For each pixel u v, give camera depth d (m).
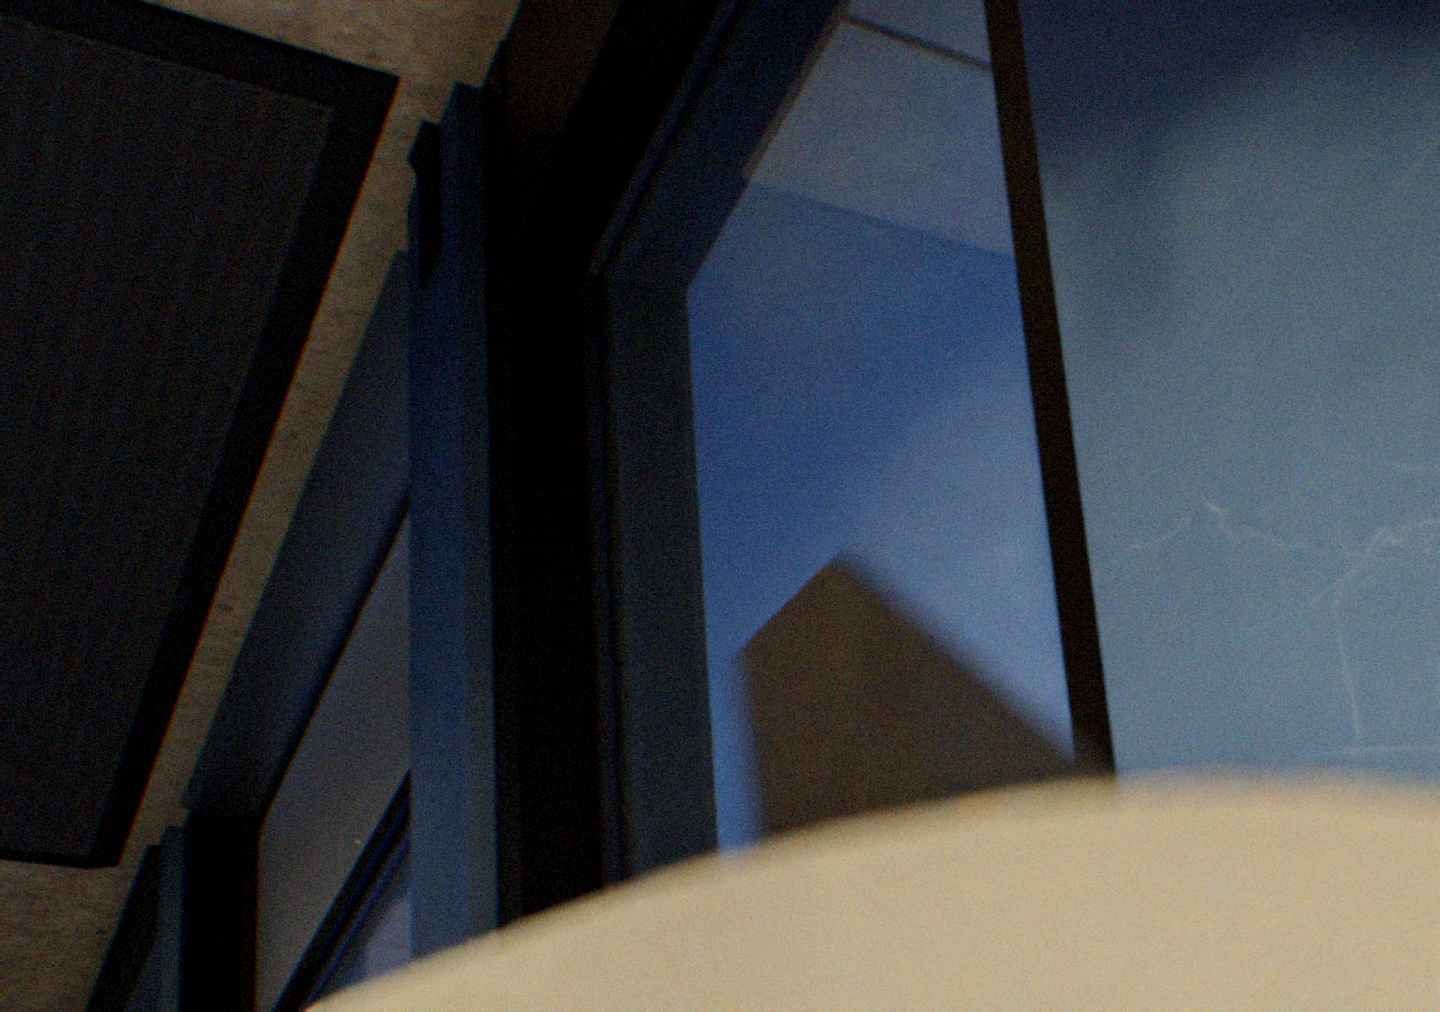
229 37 1.302
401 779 1.680
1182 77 0.594
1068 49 0.653
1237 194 0.565
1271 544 0.537
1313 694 0.517
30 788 2.097
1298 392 0.533
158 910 2.225
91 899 2.354
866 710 0.055
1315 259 0.531
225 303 1.510
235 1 1.288
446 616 1.267
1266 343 0.547
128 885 2.334
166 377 1.573
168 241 1.450
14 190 1.391
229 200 1.421
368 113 1.375
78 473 1.664
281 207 1.432
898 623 0.062
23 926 2.395
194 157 1.383
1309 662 0.519
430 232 1.375
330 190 1.429
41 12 1.269
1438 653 0.478
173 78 1.324
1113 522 0.606
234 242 1.457
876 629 0.060
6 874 2.276
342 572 1.834
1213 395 0.566
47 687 1.937
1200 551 0.565
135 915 2.351
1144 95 0.611
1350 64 0.526
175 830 2.222
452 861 1.207
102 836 2.209
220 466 1.679
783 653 0.060
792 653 0.059
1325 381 0.523
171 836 2.218
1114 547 0.604
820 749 0.055
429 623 1.303
